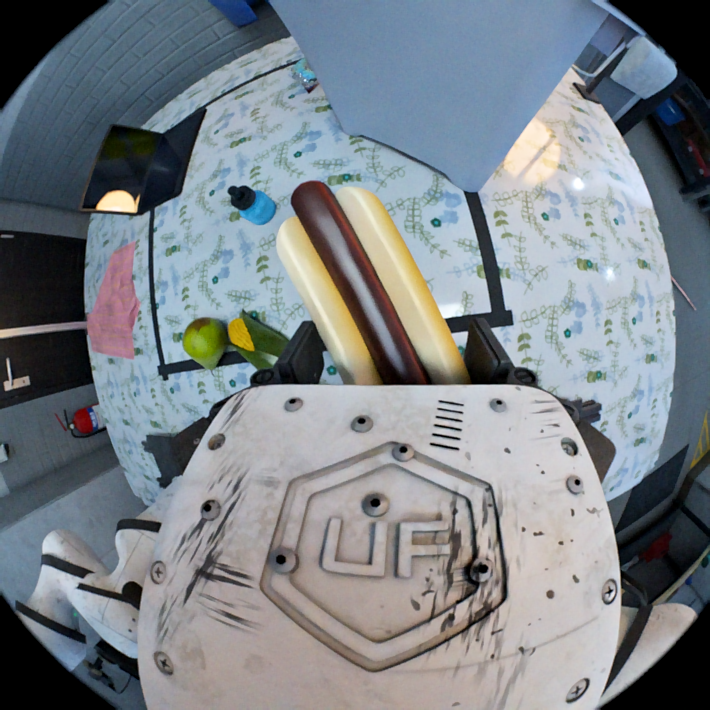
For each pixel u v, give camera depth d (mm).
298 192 102
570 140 225
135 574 153
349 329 124
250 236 353
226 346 359
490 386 58
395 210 312
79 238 769
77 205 649
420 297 111
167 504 305
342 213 109
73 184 491
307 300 120
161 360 422
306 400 60
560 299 284
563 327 289
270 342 317
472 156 205
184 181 363
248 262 359
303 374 109
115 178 301
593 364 283
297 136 316
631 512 863
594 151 215
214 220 361
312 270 116
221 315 379
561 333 290
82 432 727
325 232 109
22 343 436
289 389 64
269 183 336
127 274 420
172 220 379
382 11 56
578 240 263
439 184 294
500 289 301
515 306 300
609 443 53
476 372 108
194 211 367
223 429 54
